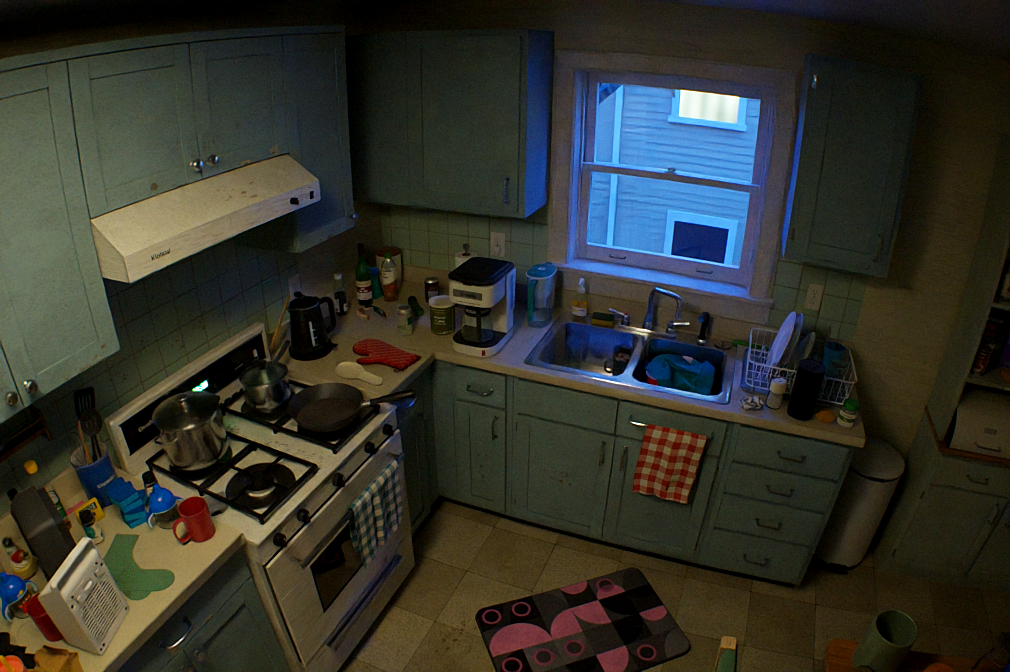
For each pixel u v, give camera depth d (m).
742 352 2.468
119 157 1.256
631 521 2.483
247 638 1.615
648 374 2.457
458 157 2.363
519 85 2.138
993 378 1.945
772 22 1.968
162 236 1.324
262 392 1.985
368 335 2.548
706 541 2.400
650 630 2.254
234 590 1.532
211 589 1.440
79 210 1.176
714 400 2.129
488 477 2.672
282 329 2.427
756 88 2.106
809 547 2.211
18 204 1.024
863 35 1.851
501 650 2.175
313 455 1.862
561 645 2.199
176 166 1.436
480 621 2.304
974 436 1.992
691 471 2.188
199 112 1.452
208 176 1.545
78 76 1.074
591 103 2.517
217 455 1.741
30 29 1.132
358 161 2.551
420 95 2.292
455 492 2.811
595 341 2.681
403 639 2.224
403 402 2.324
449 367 2.497
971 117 1.803
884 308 2.264
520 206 2.372
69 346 1.226
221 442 1.756
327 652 1.919
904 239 2.116
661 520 2.423
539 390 2.356
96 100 1.147
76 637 1.060
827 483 2.057
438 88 2.260
